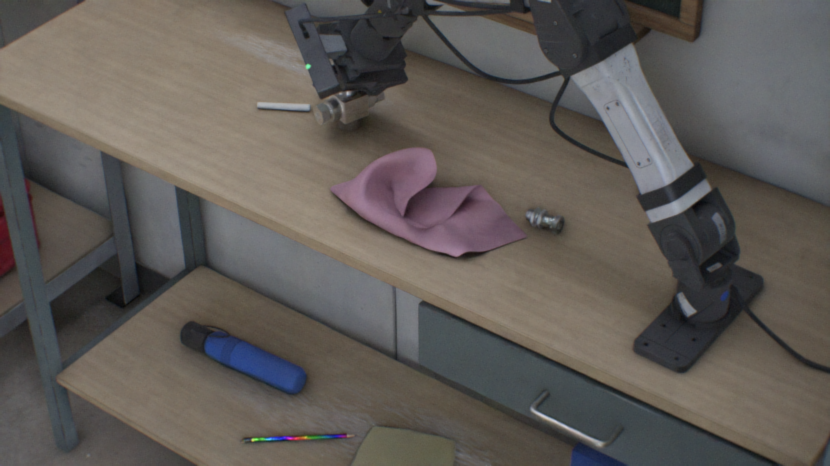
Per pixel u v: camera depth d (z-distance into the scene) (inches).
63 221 115.31
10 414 108.54
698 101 77.04
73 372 101.43
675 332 67.17
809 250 72.33
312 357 102.39
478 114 82.22
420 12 70.42
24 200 92.48
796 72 72.44
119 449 105.68
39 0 108.29
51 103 83.85
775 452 61.96
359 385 100.13
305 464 94.45
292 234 74.56
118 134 81.23
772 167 76.27
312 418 97.71
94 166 115.02
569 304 69.46
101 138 80.95
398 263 72.05
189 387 100.17
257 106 82.78
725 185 76.69
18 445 106.01
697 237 64.59
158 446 105.89
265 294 109.71
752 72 74.05
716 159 78.25
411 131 80.99
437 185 77.03
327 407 98.51
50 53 88.24
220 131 81.28
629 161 65.95
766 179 76.90
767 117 74.88
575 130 80.85
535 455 94.76
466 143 80.01
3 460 104.83
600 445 65.93
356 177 74.87
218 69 86.38
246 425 97.27
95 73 86.31
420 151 75.15
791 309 68.88
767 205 75.28
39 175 120.77
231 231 108.26
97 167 114.83
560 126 81.18
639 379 65.38
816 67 71.59
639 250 72.55
